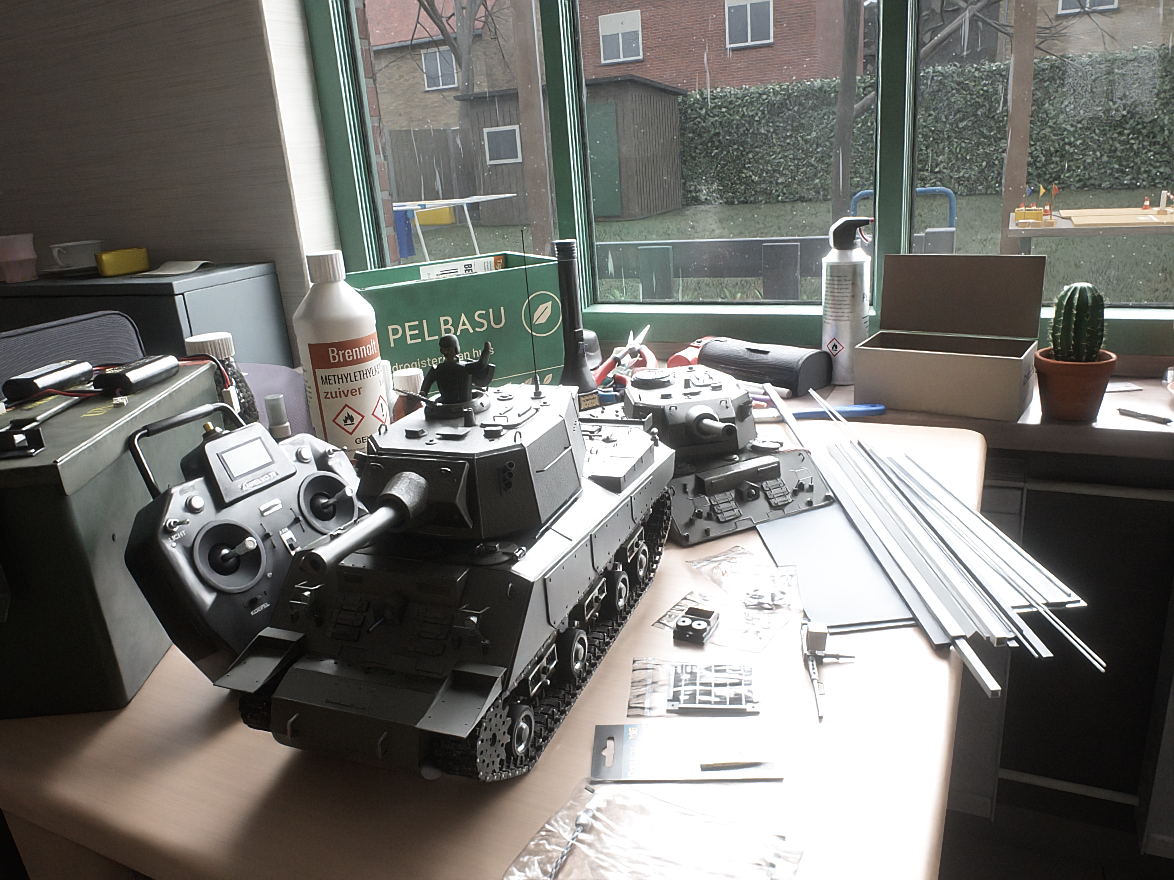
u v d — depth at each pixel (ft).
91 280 5.248
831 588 2.263
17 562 1.859
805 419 3.669
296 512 2.194
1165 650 3.742
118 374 2.303
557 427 1.911
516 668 1.570
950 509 2.656
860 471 2.994
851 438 3.288
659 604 2.281
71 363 2.497
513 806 1.606
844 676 1.912
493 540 1.791
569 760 1.718
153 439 2.254
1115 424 3.312
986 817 4.148
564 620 1.865
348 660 1.669
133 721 1.951
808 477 2.750
